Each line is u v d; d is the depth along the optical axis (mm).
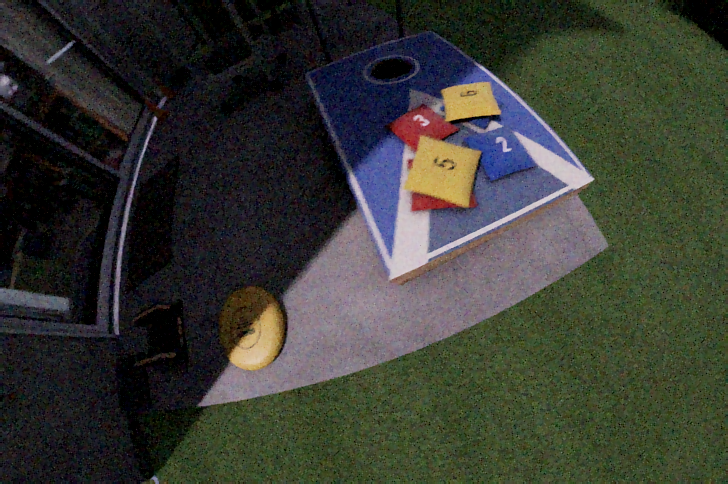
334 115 633
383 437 528
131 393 604
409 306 569
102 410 506
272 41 977
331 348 569
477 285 553
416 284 584
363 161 552
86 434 393
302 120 876
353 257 639
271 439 567
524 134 499
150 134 1311
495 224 443
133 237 906
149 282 783
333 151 738
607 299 516
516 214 440
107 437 464
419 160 453
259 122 943
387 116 591
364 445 527
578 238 530
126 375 637
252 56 822
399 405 553
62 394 381
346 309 596
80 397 444
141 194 1017
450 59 644
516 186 460
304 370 561
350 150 572
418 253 455
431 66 643
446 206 461
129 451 515
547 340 528
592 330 502
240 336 591
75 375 464
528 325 554
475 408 512
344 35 1115
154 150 1177
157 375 631
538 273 529
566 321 531
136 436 584
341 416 566
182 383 604
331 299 612
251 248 715
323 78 720
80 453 333
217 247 750
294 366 569
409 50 698
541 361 514
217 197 834
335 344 571
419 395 553
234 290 678
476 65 615
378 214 498
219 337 608
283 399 607
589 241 520
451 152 441
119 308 787
